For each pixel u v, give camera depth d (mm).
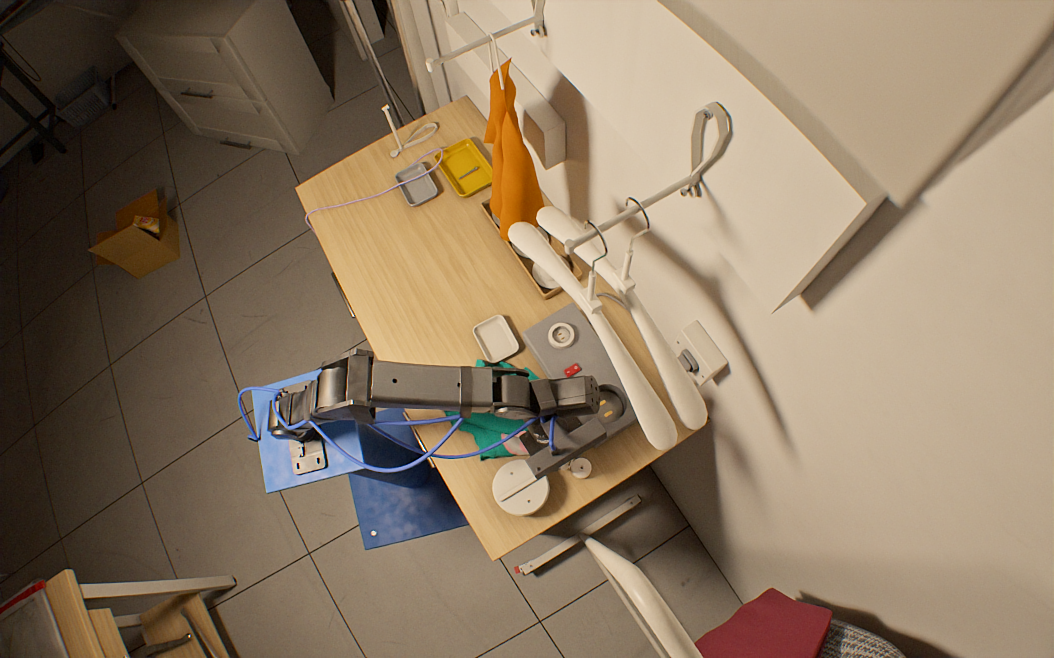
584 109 800
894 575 656
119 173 2415
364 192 1253
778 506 953
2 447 1917
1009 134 254
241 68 1793
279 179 2314
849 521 717
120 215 2100
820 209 399
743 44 76
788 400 720
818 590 967
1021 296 302
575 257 1175
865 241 434
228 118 2208
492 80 704
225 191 2313
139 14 1771
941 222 344
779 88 386
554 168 1078
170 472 1879
